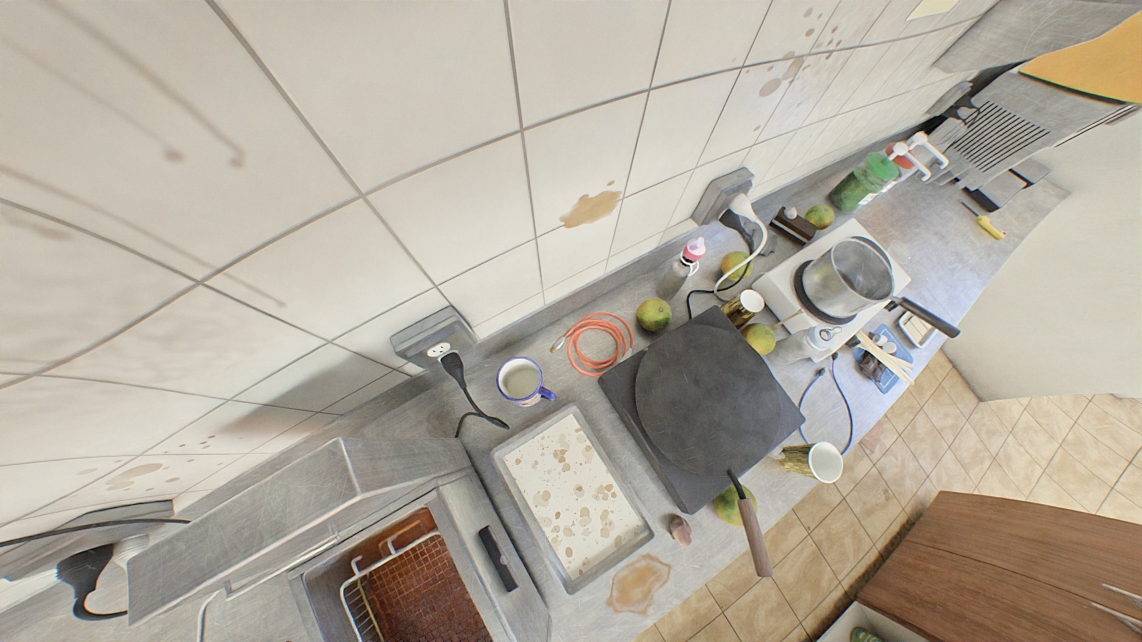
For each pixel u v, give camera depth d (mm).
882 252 660
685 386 530
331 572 379
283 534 219
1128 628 642
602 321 663
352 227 229
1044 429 1463
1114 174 871
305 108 146
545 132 252
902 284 641
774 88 350
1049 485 1349
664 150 359
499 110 213
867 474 1385
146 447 274
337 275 260
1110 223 910
